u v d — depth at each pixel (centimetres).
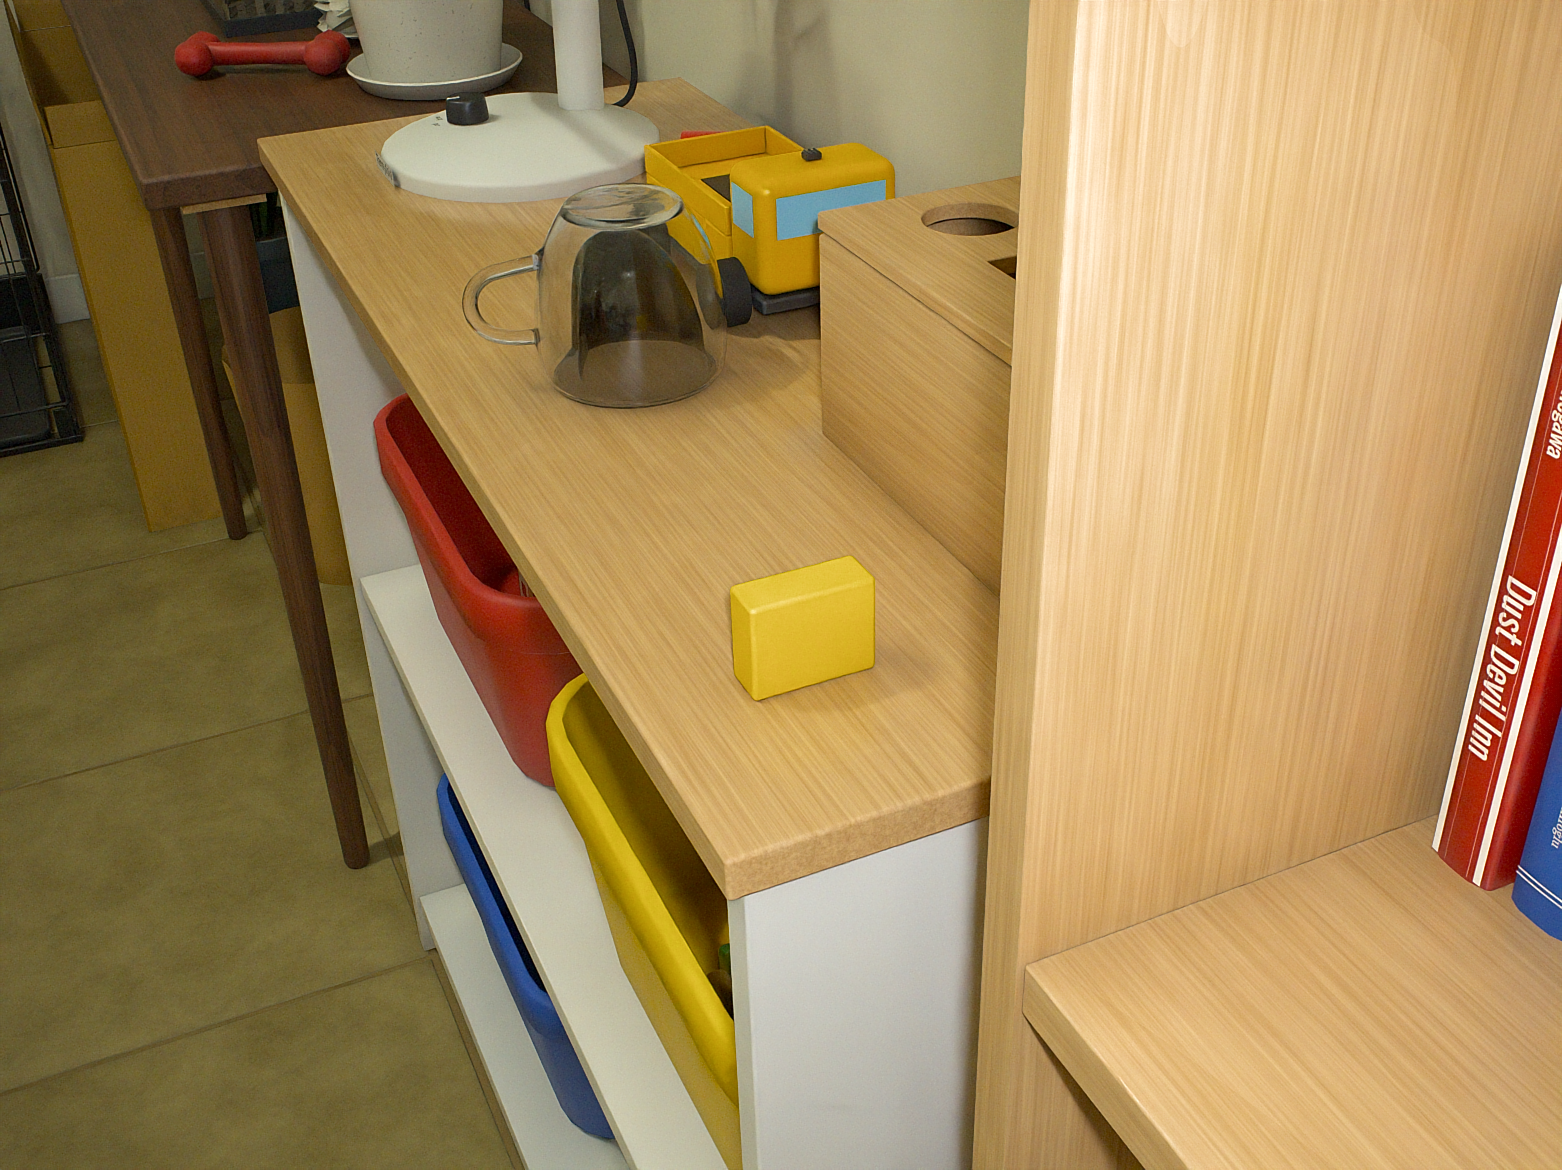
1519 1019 42.8
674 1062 92.6
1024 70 94.2
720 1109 82.5
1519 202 39.1
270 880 170.6
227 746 189.8
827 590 60.6
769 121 128.3
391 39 141.1
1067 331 35.3
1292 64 34.5
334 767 164.5
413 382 86.1
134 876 171.6
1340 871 47.6
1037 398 36.7
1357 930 45.6
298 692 198.5
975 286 66.4
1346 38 34.8
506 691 110.4
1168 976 44.3
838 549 70.7
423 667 128.2
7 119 276.7
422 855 155.9
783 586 60.8
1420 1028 42.6
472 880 135.0
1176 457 38.4
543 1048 130.2
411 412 129.7
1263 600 42.0
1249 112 34.6
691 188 93.6
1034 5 33.1
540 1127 134.8
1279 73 34.5
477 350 89.0
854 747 59.2
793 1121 62.8
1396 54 35.5
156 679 201.4
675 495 75.1
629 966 96.3
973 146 101.3
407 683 127.4
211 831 177.4
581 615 66.9
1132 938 45.6
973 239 70.8
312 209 108.4
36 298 244.2
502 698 111.6
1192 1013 43.2
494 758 118.4
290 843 175.4
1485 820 45.9
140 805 181.3
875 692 62.0
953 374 66.0
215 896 168.8
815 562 69.9
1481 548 44.7
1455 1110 40.4
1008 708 41.6
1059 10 32.4
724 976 95.1
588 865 108.7
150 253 214.1
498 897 154.3
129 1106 146.3
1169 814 44.4
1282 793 46.1
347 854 170.6
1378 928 45.7
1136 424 37.4
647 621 66.4
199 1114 145.4
